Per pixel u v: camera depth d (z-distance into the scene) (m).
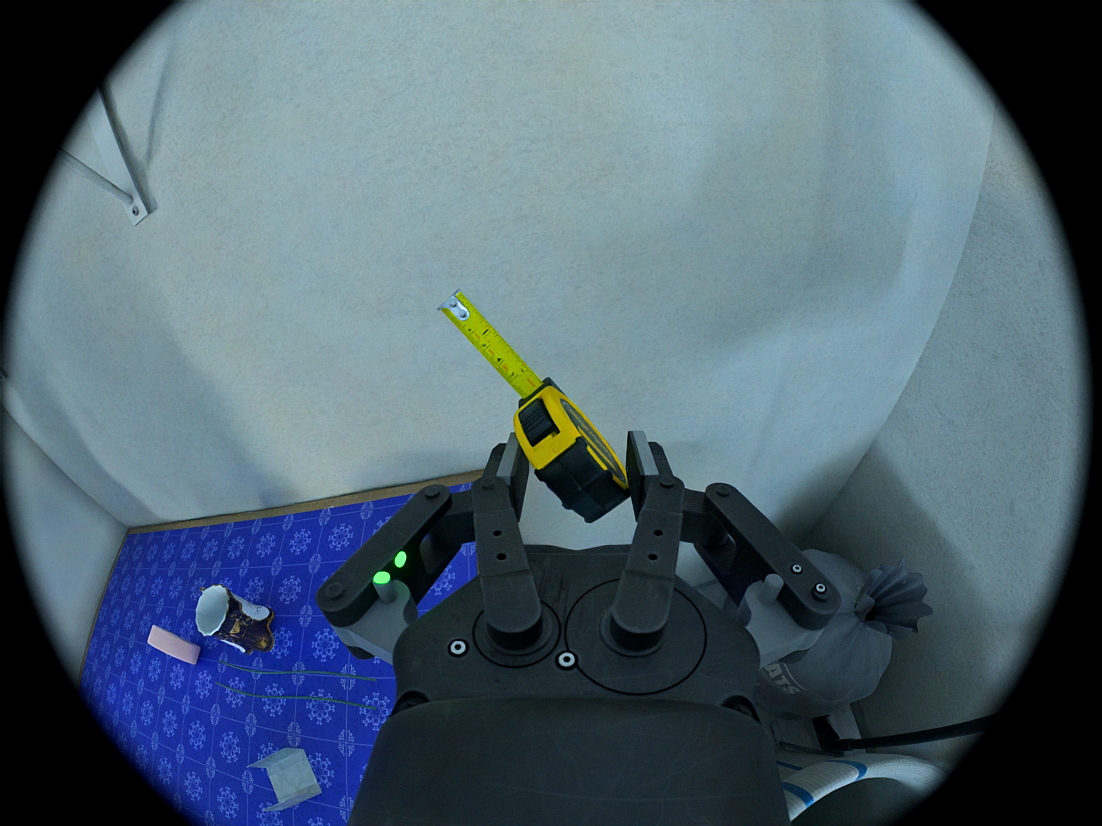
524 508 0.518
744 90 0.196
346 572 0.087
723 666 0.060
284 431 0.359
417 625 0.075
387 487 0.447
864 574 0.527
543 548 0.099
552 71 0.186
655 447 0.152
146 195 0.165
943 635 0.367
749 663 0.060
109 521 0.414
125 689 0.223
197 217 0.195
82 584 0.306
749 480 0.575
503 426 0.401
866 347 0.400
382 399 0.352
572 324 0.327
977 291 0.292
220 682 0.258
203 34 0.106
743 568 0.093
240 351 0.284
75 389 0.247
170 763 0.168
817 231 0.282
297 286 0.258
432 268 0.272
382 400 0.353
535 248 0.274
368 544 0.098
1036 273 0.186
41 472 0.276
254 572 0.367
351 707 0.251
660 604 0.069
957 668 0.312
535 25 0.162
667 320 0.336
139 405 0.292
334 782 0.195
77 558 0.313
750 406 0.441
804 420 0.486
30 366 0.199
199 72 0.124
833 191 0.253
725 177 0.246
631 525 0.606
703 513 0.112
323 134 0.187
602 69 0.187
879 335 0.388
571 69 0.185
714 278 0.310
